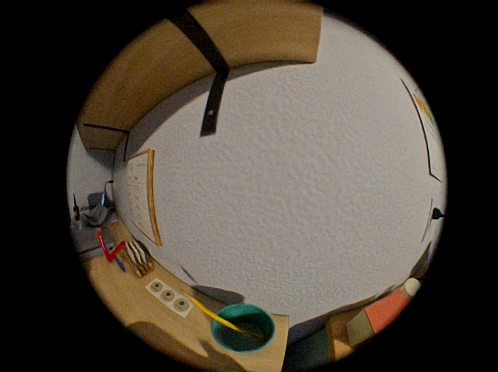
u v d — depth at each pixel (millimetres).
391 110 58
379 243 82
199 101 131
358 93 76
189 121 136
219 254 138
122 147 261
